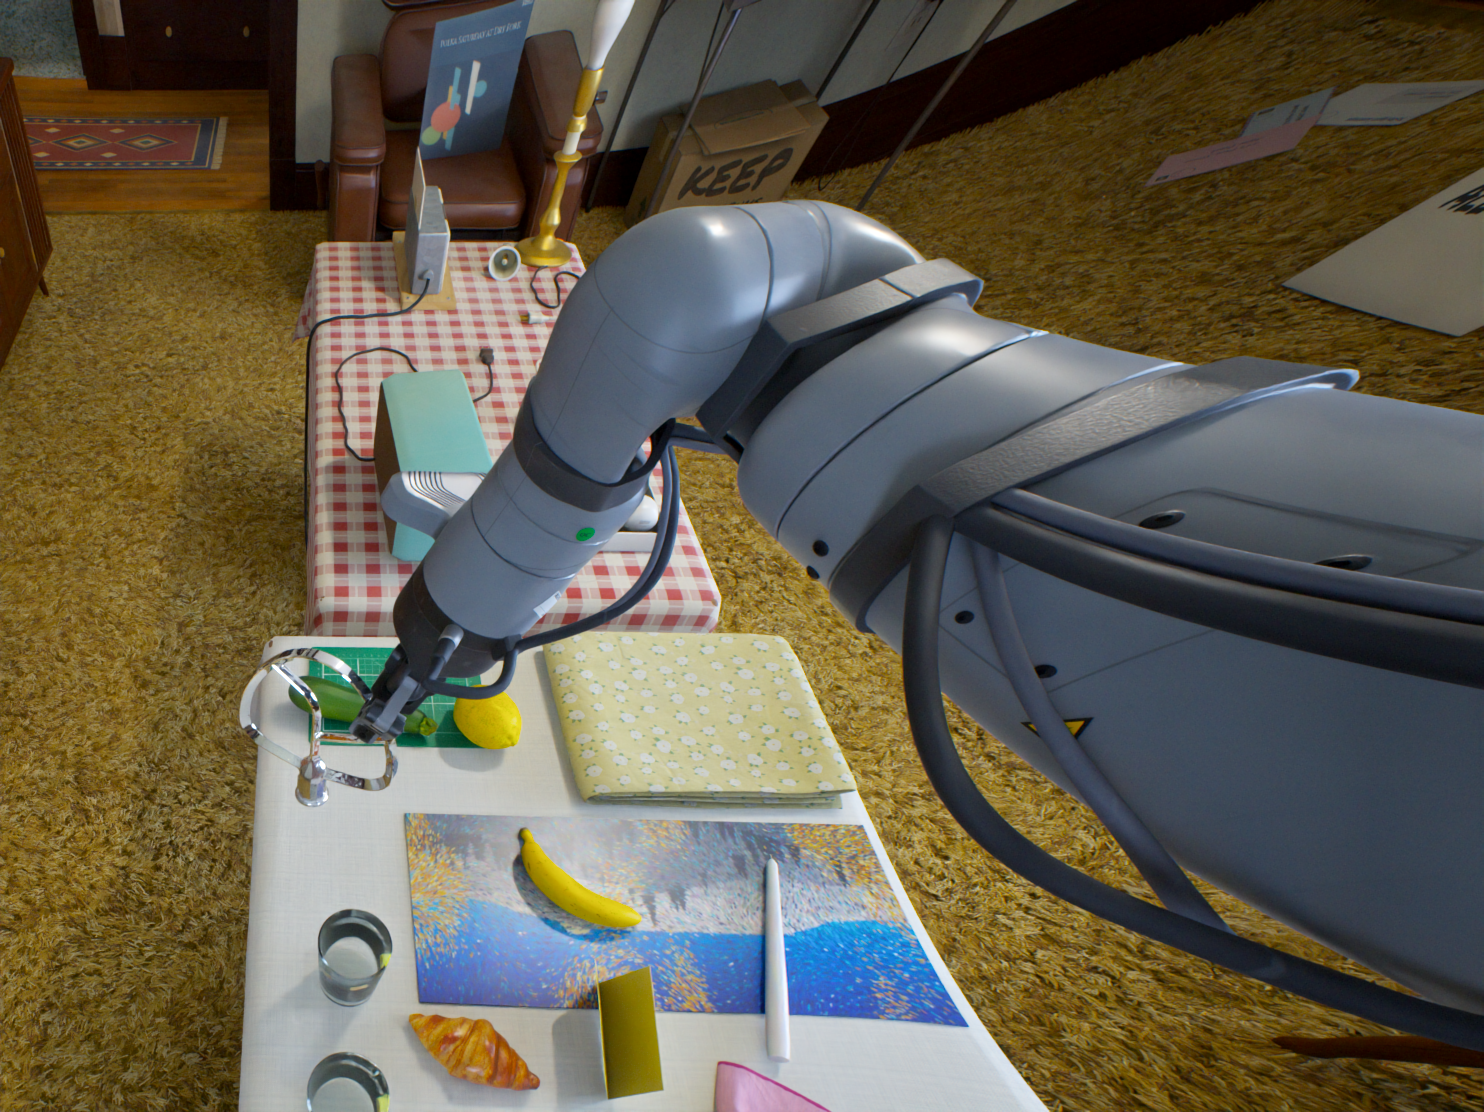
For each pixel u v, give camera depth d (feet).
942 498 0.741
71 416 9.075
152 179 12.839
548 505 1.194
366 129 8.356
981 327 0.811
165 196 12.447
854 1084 2.582
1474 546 0.658
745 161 10.156
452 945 2.870
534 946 2.861
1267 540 0.684
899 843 5.764
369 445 4.592
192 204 12.250
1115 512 0.716
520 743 3.378
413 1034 2.705
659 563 1.285
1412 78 10.278
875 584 0.814
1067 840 5.764
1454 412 0.713
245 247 11.391
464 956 2.846
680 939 2.862
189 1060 5.035
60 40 16.492
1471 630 0.611
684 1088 2.586
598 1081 2.607
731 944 2.846
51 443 8.802
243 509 8.075
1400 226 8.694
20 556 7.753
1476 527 0.662
